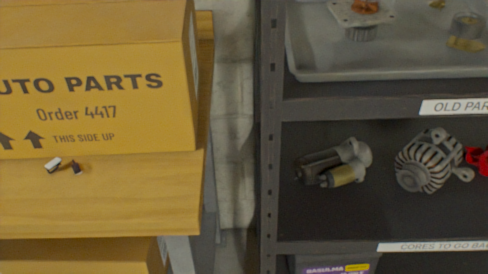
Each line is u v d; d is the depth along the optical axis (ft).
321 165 3.641
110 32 2.285
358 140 4.211
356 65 2.677
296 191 3.735
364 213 3.533
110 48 2.227
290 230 3.425
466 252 4.871
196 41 3.115
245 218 5.546
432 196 3.648
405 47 2.822
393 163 3.958
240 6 3.670
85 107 2.466
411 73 2.504
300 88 2.526
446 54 2.740
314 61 2.728
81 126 2.555
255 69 3.930
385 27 3.039
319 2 3.385
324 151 3.750
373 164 3.956
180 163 2.639
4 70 2.289
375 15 2.773
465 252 4.871
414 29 3.003
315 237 3.368
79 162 2.672
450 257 4.829
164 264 4.339
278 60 2.265
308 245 3.359
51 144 2.638
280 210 3.581
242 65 4.051
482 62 2.656
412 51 2.781
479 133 4.234
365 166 3.816
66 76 2.327
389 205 3.588
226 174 5.014
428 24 3.051
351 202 3.624
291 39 2.939
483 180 3.767
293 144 4.195
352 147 3.697
